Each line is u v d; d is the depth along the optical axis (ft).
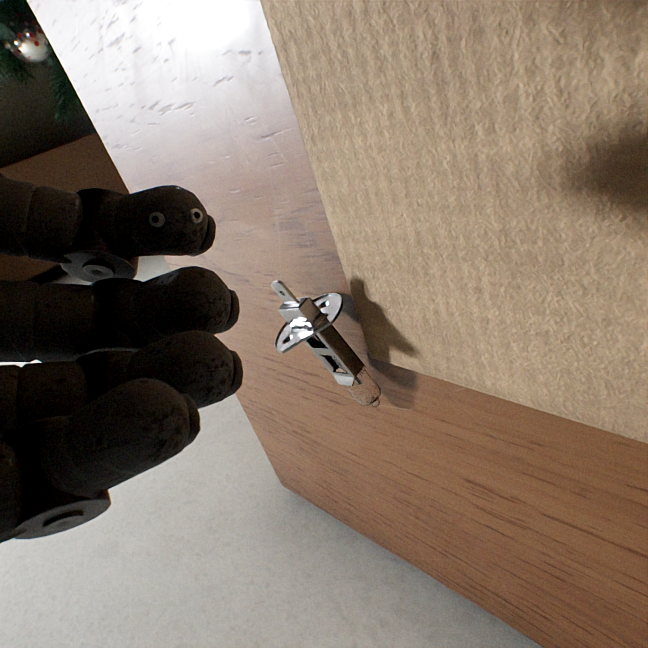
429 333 0.435
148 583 0.968
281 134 0.461
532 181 0.301
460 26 0.285
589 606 0.493
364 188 0.402
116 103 0.667
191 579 0.935
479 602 0.653
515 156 0.300
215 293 0.322
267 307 0.658
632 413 0.333
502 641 0.649
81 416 0.233
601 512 0.416
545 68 0.265
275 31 0.386
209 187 0.605
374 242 0.426
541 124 0.280
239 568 0.914
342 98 0.372
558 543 0.477
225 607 0.853
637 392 0.322
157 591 0.941
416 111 0.333
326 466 0.792
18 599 1.071
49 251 0.338
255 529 0.984
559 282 0.322
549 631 0.568
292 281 0.579
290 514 0.983
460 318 0.399
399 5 0.305
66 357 0.331
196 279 0.320
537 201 0.305
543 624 0.569
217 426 1.378
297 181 0.479
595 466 0.396
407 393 0.528
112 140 0.737
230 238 0.633
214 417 1.428
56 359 0.330
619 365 0.322
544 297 0.335
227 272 0.690
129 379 0.286
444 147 0.331
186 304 0.316
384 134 0.361
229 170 0.554
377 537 0.789
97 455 0.225
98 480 0.229
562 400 0.369
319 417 0.717
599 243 0.291
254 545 0.949
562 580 0.502
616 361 0.322
